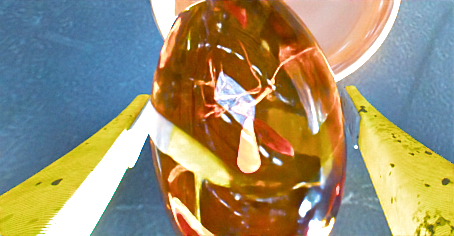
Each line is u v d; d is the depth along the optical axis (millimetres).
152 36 242
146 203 206
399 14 262
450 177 77
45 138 216
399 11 263
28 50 234
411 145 88
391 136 91
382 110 235
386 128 95
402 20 261
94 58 234
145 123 99
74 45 236
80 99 224
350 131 108
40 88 226
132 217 203
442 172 79
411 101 239
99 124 220
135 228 202
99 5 248
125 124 91
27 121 219
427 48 254
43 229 64
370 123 98
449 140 231
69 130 218
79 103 223
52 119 220
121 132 88
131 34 242
